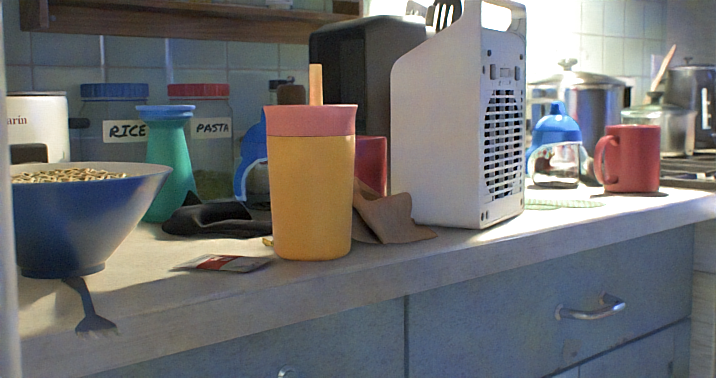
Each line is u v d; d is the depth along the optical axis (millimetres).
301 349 694
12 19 1091
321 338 709
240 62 1346
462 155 849
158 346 565
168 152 941
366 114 1032
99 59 1178
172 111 932
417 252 749
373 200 861
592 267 1009
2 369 369
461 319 839
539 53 1921
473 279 848
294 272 667
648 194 1160
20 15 1092
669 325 1175
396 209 803
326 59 1166
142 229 893
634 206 1038
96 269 671
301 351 694
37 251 627
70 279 632
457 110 847
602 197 1131
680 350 1196
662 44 2328
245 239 824
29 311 553
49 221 604
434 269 760
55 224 608
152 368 597
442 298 816
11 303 371
